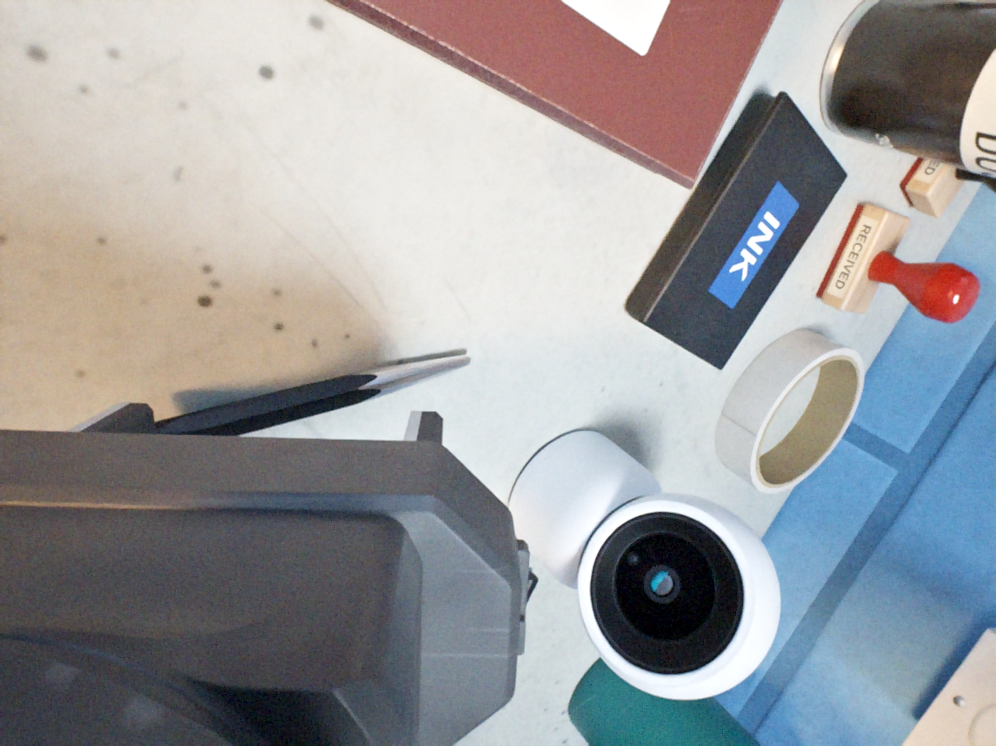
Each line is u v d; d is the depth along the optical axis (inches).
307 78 7.70
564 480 11.86
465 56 7.67
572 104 8.67
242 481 4.80
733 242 11.75
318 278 8.80
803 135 11.50
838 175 12.49
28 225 6.90
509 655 5.07
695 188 11.69
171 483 4.73
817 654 17.63
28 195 6.79
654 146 9.68
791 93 11.92
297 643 3.49
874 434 17.77
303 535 4.40
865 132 12.10
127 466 4.93
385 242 9.08
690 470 15.53
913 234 16.20
